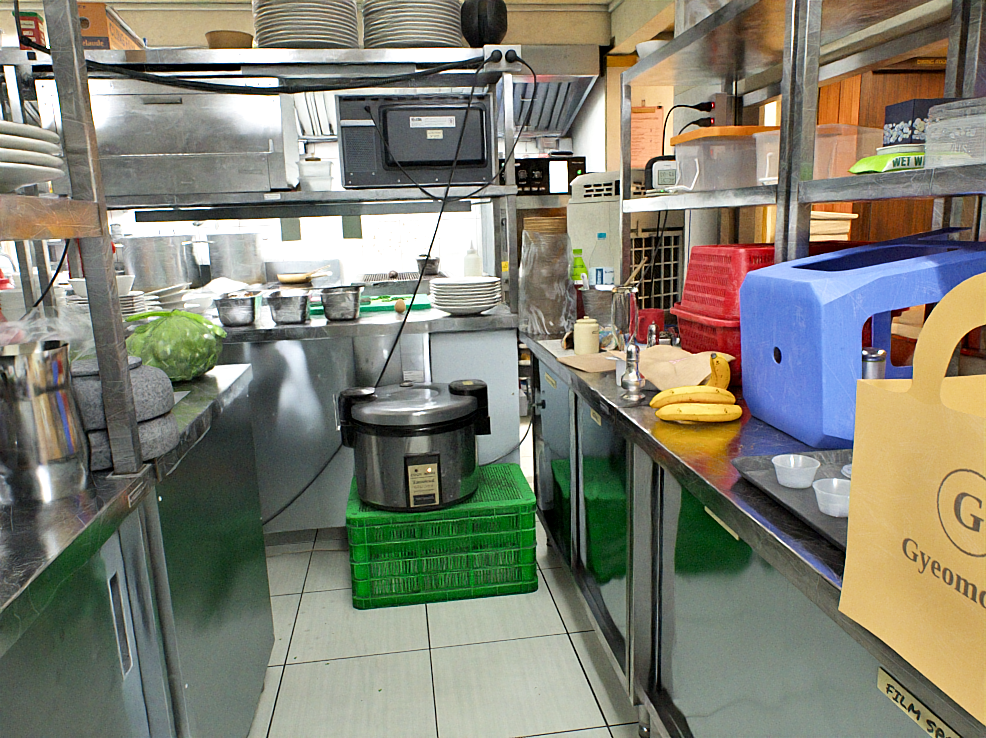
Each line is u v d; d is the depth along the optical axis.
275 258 4.605
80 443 0.928
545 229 2.378
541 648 2.021
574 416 2.016
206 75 2.632
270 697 1.851
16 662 0.755
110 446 0.980
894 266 1.096
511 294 2.561
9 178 0.772
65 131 0.894
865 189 1.180
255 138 2.337
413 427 2.127
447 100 2.440
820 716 0.887
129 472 0.990
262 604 1.784
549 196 3.977
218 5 3.467
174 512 1.163
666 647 1.482
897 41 1.717
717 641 1.227
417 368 2.540
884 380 0.663
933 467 0.590
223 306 2.492
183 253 3.986
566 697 1.810
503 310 2.685
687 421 1.337
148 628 1.079
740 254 1.539
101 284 0.936
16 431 0.874
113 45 2.264
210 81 2.285
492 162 2.500
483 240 4.651
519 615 2.194
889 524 0.647
